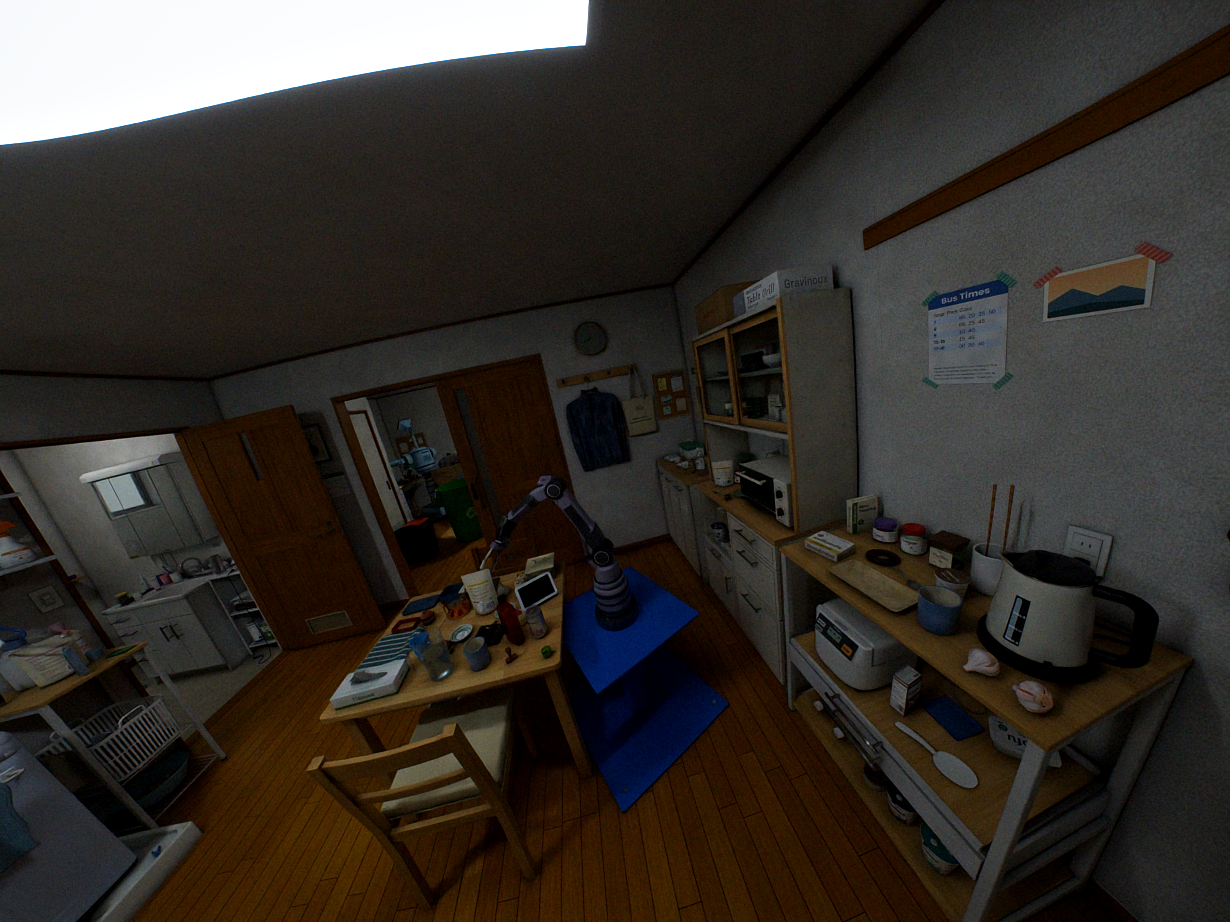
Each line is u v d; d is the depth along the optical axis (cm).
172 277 98.9
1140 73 40.2
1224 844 46.5
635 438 276.8
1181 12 36.8
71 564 219.2
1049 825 54.9
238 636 230.6
